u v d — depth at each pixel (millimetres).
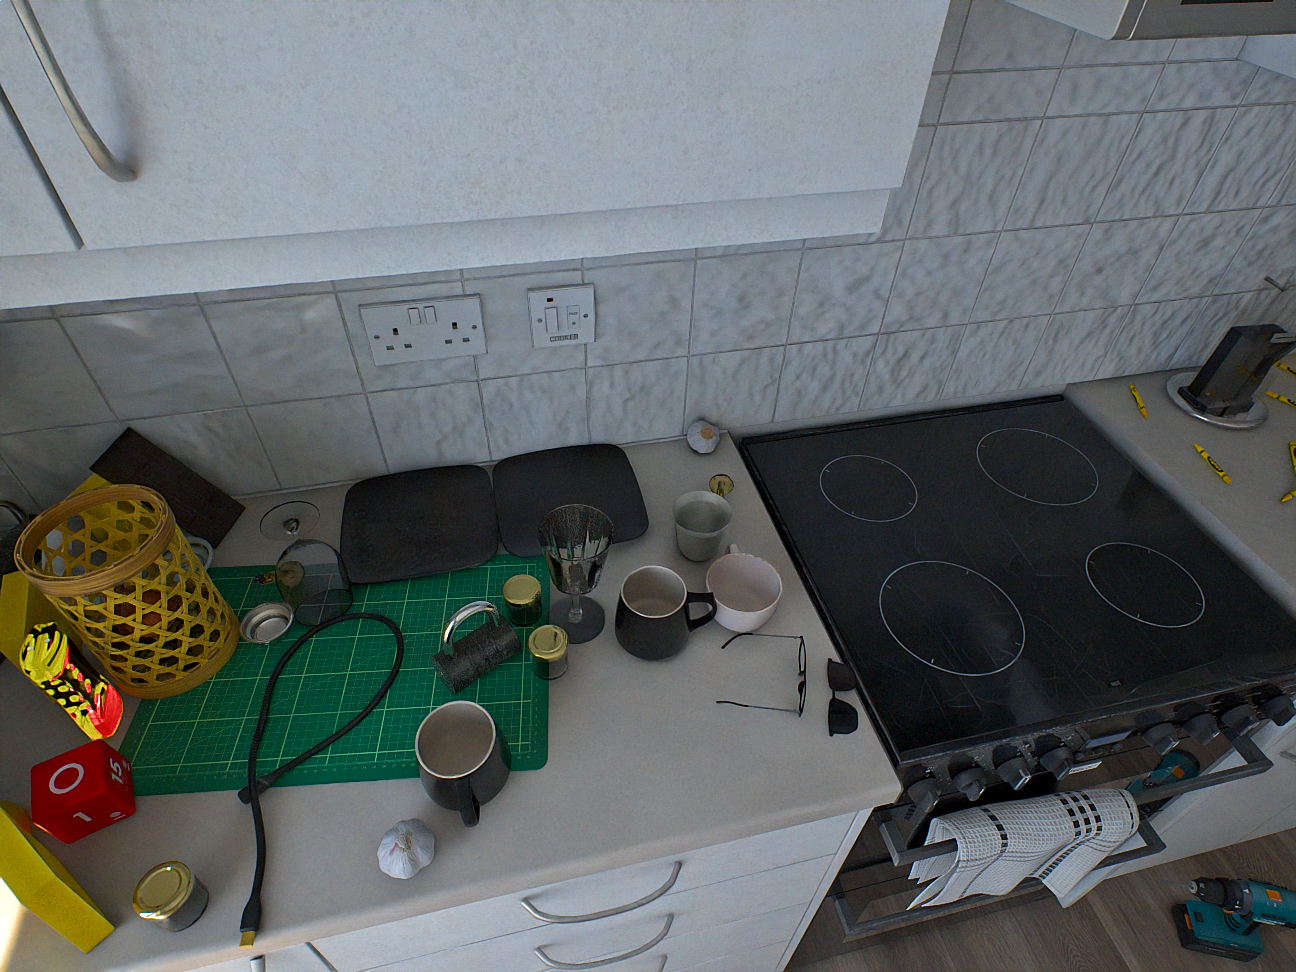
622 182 561
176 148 480
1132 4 416
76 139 464
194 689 835
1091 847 961
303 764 775
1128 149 1006
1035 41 876
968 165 967
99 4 423
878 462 1165
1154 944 1482
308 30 453
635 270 960
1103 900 1539
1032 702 865
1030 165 988
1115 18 423
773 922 1090
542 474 1092
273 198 513
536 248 601
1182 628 946
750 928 1083
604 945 977
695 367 1089
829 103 556
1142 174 1038
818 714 831
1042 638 930
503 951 899
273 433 1003
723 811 751
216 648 846
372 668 859
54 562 839
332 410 999
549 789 764
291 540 1002
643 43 500
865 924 1100
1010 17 851
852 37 528
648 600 923
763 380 1136
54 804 680
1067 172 1008
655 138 545
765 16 506
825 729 818
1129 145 1003
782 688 854
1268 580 1009
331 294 890
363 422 1024
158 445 975
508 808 749
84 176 479
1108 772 1005
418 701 830
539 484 1076
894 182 613
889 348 1150
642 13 488
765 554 1002
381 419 1027
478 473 1087
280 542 999
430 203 539
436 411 1039
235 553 984
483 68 489
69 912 614
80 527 1011
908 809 920
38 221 490
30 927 664
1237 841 1472
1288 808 1366
